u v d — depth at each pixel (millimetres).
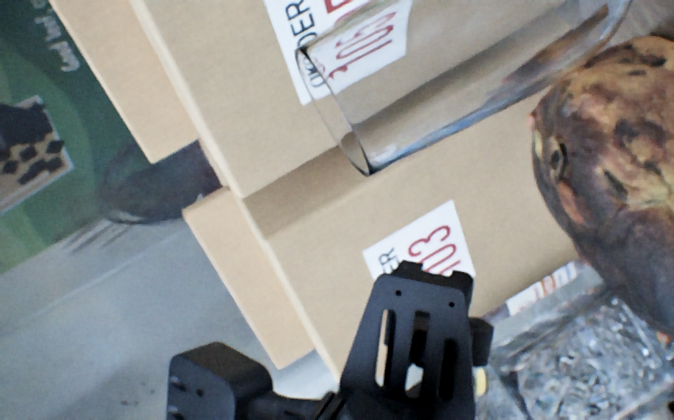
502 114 682
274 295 779
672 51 575
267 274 762
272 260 674
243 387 481
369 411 442
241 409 482
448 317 477
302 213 665
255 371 491
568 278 944
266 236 661
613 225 557
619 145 551
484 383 792
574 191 577
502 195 735
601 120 560
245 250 736
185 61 518
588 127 561
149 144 638
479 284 789
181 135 647
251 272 753
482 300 804
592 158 555
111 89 588
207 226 705
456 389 486
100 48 562
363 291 731
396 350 490
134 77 590
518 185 736
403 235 712
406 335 486
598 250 589
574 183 573
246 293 764
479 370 805
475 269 775
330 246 687
